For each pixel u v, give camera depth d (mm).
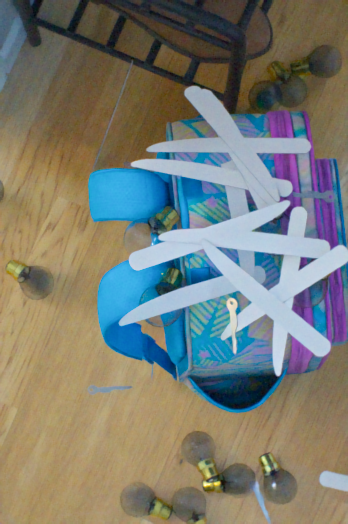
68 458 1893
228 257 1523
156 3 1546
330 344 1546
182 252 1470
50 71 1964
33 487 1888
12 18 1900
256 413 1900
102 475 1890
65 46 1969
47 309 1920
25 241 1932
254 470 1890
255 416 1900
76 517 1882
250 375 1813
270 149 1536
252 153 1532
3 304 1921
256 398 1857
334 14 1974
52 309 1920
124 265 1531
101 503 1885
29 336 1915
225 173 1526
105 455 1893
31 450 1894
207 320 1520
